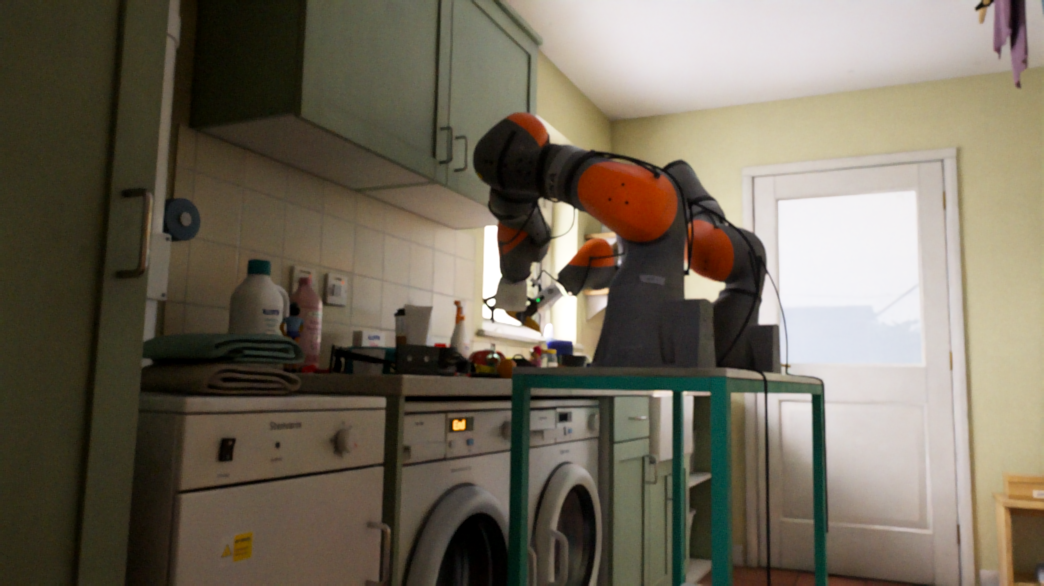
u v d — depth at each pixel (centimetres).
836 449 391.6
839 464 390.2
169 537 97.8
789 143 417.9
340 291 223.5
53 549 84.1
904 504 376.3
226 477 104.8
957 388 371.1
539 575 203.9
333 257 223.2
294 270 206.7
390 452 142.5
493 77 250.5
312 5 169.6
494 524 179.2
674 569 246.5
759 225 419.6
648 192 163.7
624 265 174.9
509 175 188.8
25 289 82.1
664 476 313.1
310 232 214.6
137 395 93.1
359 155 196.7
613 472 253.5
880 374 386.9
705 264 225.8
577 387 159.1
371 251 239.9
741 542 404.6
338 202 226.0
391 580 139.3
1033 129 371.5
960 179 381.9
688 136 441.5
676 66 382.2
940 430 373.3
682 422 252.1
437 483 163.7
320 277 217.8
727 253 224.3
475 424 178.7
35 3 84.0
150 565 98.3
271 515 112.0
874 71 382.9
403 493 152.1
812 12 324.9
